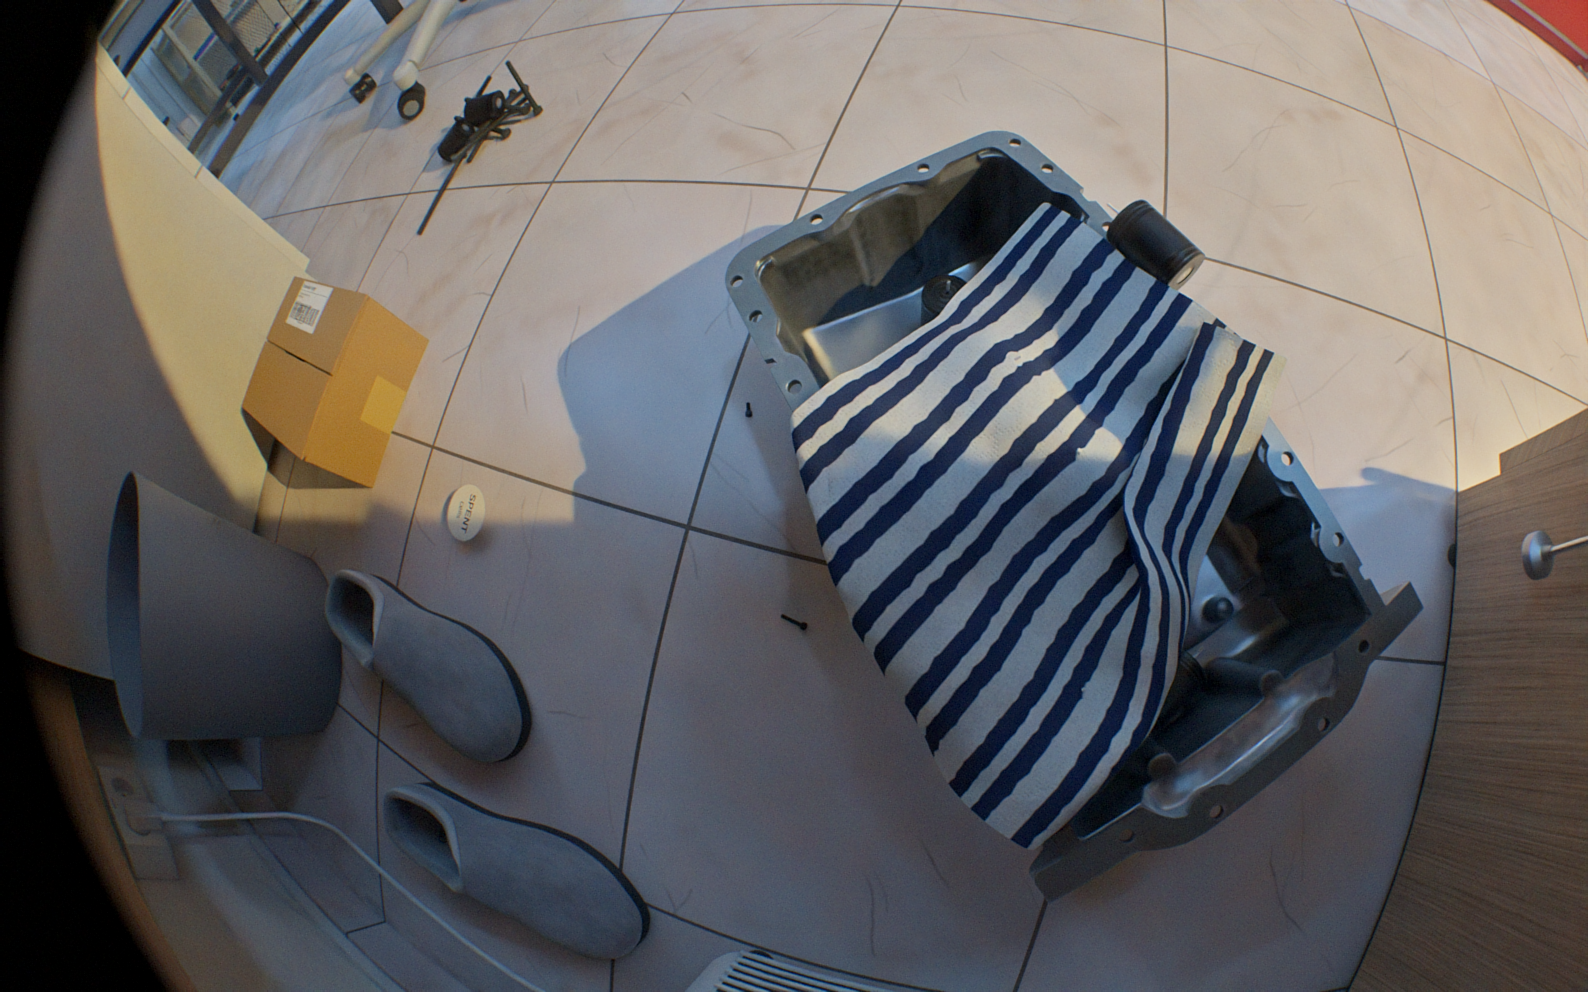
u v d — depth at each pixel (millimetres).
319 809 365
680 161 554
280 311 423
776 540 447
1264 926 345
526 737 397
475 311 520
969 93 563
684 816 390
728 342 492
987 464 332
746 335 493
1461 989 185
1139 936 353
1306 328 481
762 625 430
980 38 591
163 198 196
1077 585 344
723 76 591
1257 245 505
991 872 375
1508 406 455
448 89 659
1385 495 438
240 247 356
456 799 373
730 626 430
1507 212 526
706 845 383
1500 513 355
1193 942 347
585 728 408
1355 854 355
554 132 588
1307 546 327
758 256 378
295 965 160
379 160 629
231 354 383
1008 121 550
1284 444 333
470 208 565
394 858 359
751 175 542
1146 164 532
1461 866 263
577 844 369
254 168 750
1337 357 473
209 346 341
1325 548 315
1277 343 477
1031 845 272
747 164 547
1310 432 455
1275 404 463
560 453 472
